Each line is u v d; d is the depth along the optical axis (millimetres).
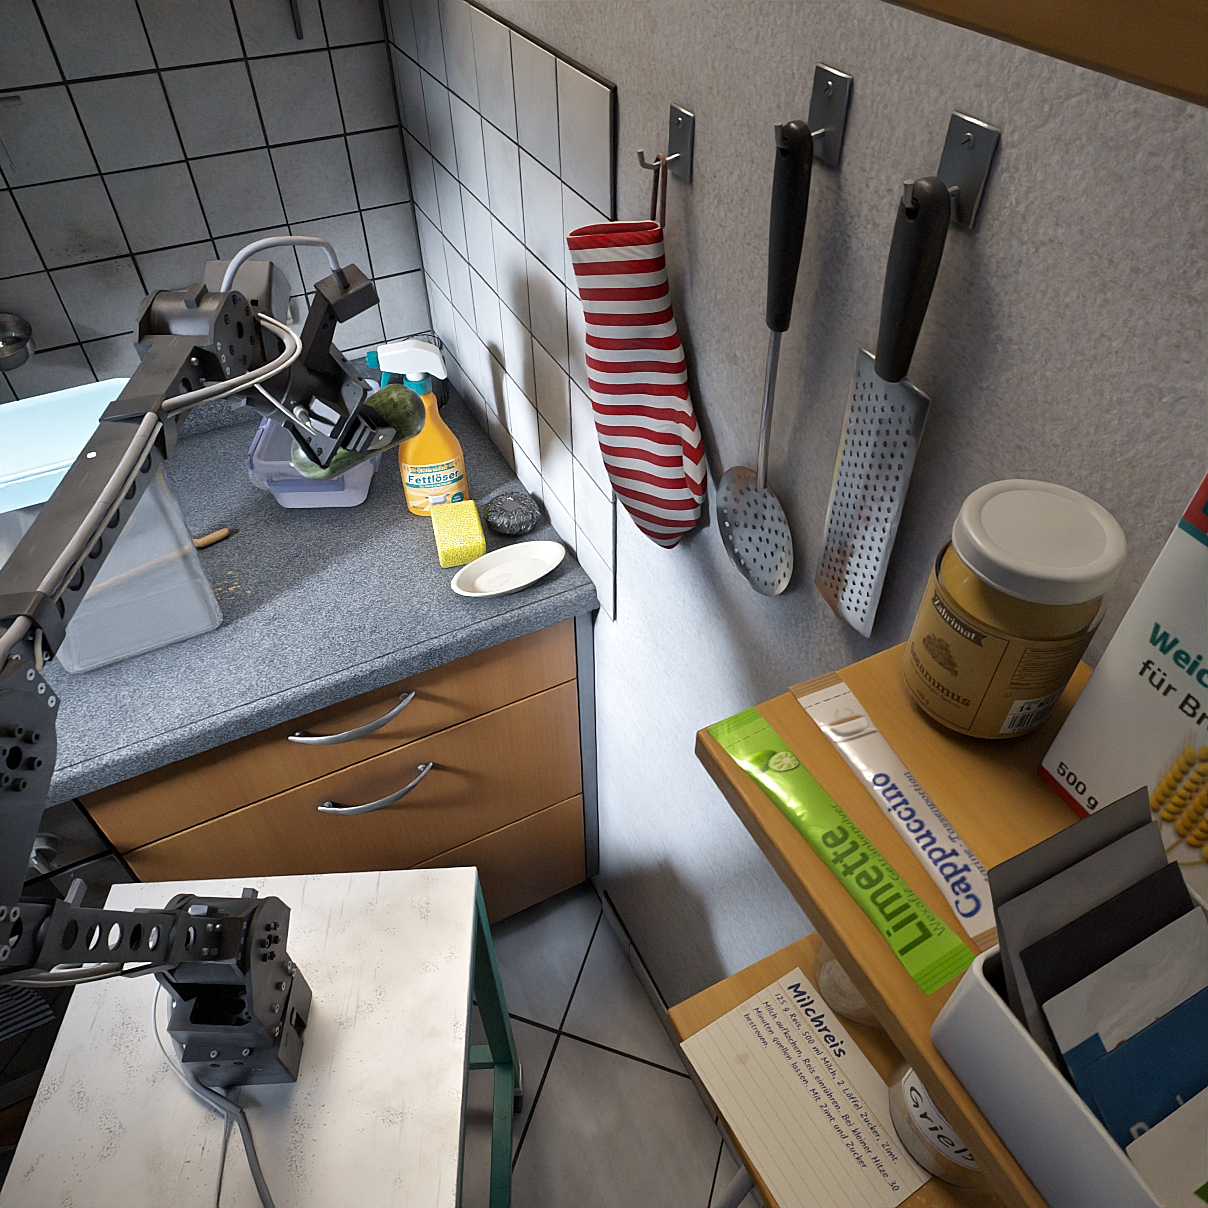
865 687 433
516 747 1297
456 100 1012
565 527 1161
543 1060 1540
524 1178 1418
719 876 1076
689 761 1041
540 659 1195
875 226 494
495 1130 1284
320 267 1316
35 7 998
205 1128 815
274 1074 824
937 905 355
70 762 944
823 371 578
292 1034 835
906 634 589
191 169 1163
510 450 1275
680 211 671
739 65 555
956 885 352
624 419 780
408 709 1138
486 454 1324
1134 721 338
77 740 964
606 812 1479
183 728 975
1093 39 148
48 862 1001
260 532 1203
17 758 461
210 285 778
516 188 936
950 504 512
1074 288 397
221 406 1365
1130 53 143
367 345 1426
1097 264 383
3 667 471
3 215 1102
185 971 753
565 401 1008
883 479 533
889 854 370
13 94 1035
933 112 435
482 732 1238
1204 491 285
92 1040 868
